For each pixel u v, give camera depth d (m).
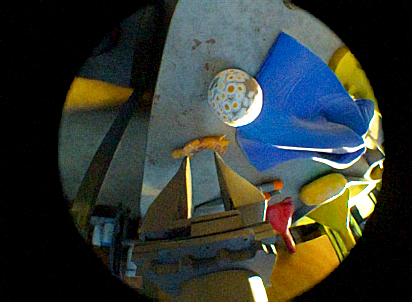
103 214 1.737
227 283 0.067
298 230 3.116
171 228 0.075
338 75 0.141
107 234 1.356
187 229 0.080
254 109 0.101
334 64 0.137
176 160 0.204
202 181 0.253
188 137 0.181
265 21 0.110
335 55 0.135
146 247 0.072
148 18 0.598
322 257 0.478
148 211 0.087
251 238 0.071
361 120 0.156
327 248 0.522
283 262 0.412
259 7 0.101
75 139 0.940
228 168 0.120
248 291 0.065
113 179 1.320
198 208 0.300
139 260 0.067
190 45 0.114
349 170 0.373
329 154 0.201
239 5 0.099
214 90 0.109
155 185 0.234
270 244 0.077
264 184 0.284
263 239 0.073
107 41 0.407
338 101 0.160
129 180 1.376
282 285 0.353
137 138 1.070
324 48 0.133
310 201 0.321
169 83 0.132
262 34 0.117
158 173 0.215
